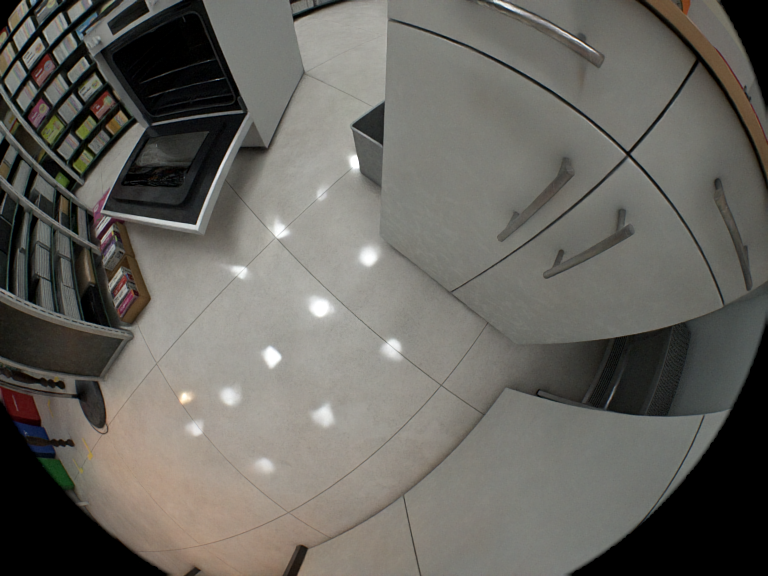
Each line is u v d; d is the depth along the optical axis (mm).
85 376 451
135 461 383
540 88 182
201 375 674
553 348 693
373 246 905
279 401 656
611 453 120
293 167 1075
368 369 713
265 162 1095
